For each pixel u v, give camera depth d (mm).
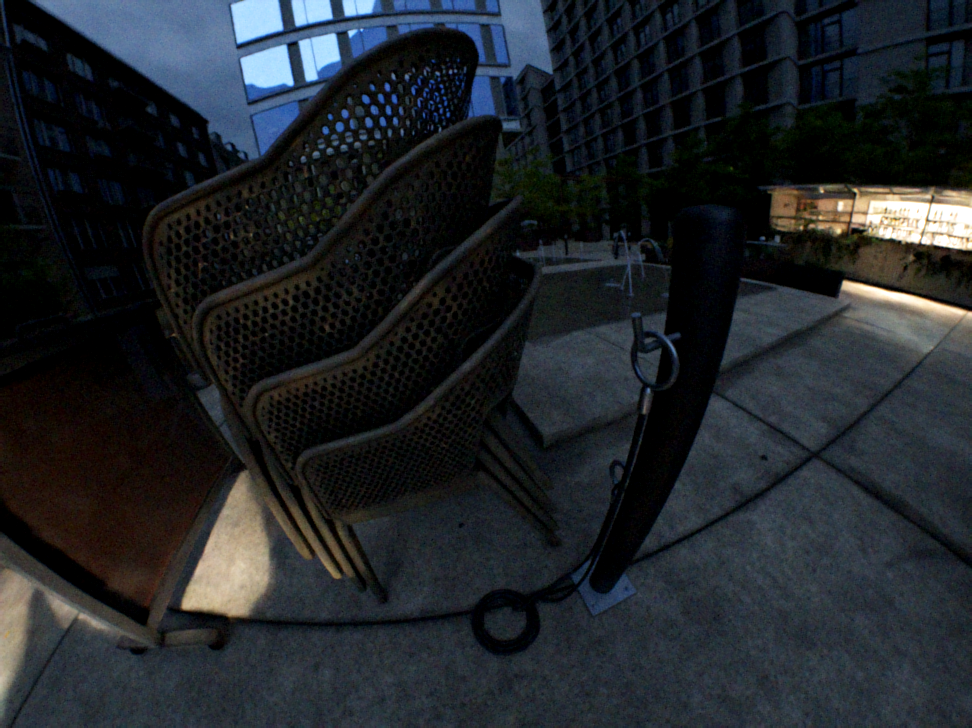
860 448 590
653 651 421
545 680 433
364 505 464
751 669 299
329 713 389
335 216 231
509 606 614
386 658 518
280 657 501
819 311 1756
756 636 349
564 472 1004
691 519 685
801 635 296
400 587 702
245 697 390
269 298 234
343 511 459
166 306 208
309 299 253
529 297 328
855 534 390
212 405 2379
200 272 208
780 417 904
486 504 944
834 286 2068
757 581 450
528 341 2050
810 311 1788
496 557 755
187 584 672
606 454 1033
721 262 179
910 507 326
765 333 1530
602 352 1687
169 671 394
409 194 221
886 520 355
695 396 253
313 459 332
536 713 374
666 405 284
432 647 540
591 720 337
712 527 635
